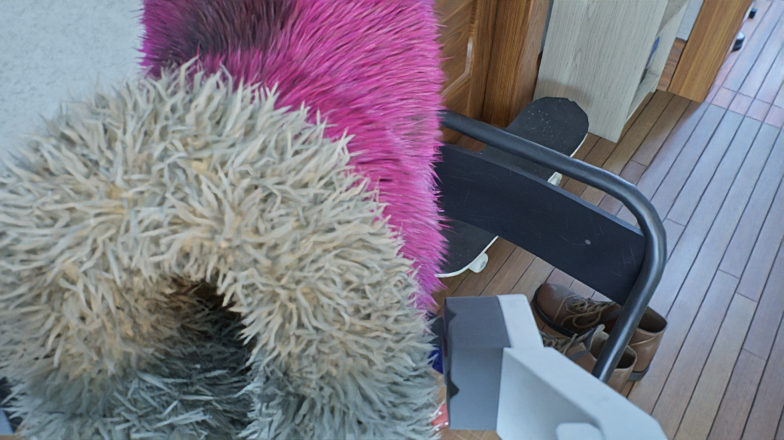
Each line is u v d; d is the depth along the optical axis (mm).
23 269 82
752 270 1551
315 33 129
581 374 87
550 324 1419
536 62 1879
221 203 76
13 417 102
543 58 1859
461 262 1411
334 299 83
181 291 105
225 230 74
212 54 119
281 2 127
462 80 1700
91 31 641
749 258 1580
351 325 85
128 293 88
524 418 93
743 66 2186
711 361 1372
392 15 140
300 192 77
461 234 1487
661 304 1477
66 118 84
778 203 1716
